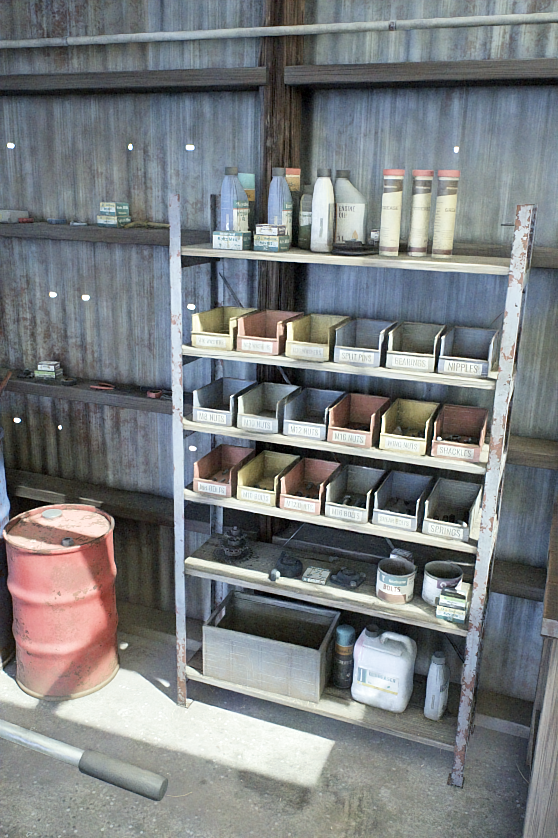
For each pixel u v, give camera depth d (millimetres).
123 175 2702
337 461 2503
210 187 2582
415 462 2104
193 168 2591
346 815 2214
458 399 2466
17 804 2220
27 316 3016
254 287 2630
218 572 2475
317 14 2306
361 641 2455
